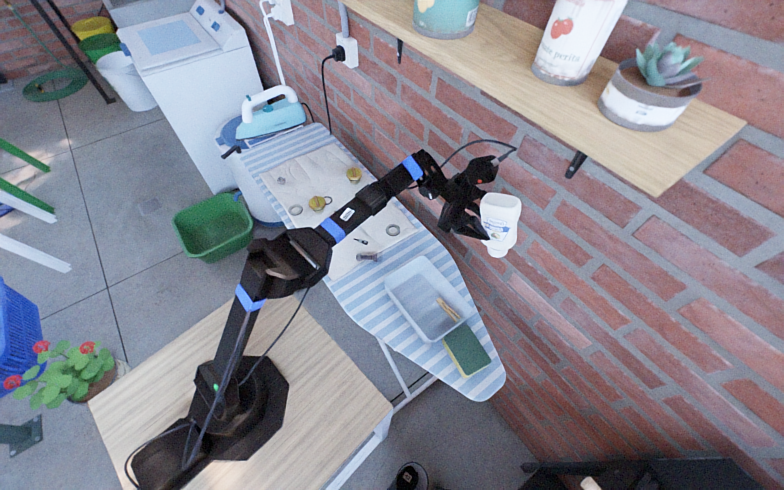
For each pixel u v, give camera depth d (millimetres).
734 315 491
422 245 935
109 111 2761
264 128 1226
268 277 458
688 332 560
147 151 2470
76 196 2209
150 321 1706
